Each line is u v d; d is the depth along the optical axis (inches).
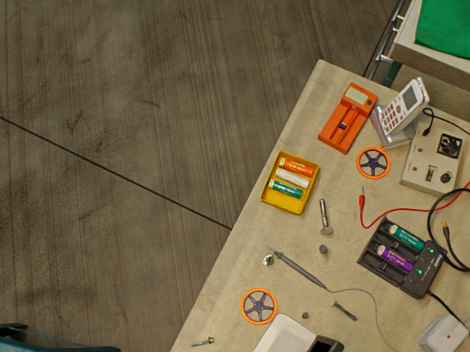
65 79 78.73
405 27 43.46
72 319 68.22
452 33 42.82
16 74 79.15
